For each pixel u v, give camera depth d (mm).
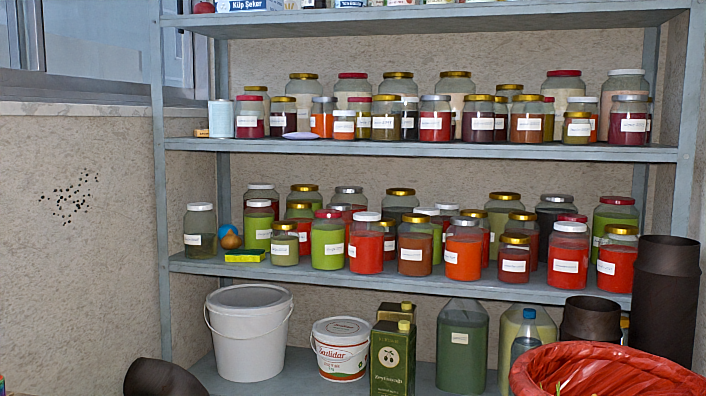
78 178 1399
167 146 1639
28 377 1273
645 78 1671
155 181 1661
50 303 1328
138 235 1647
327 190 1982
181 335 1902
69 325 1391
